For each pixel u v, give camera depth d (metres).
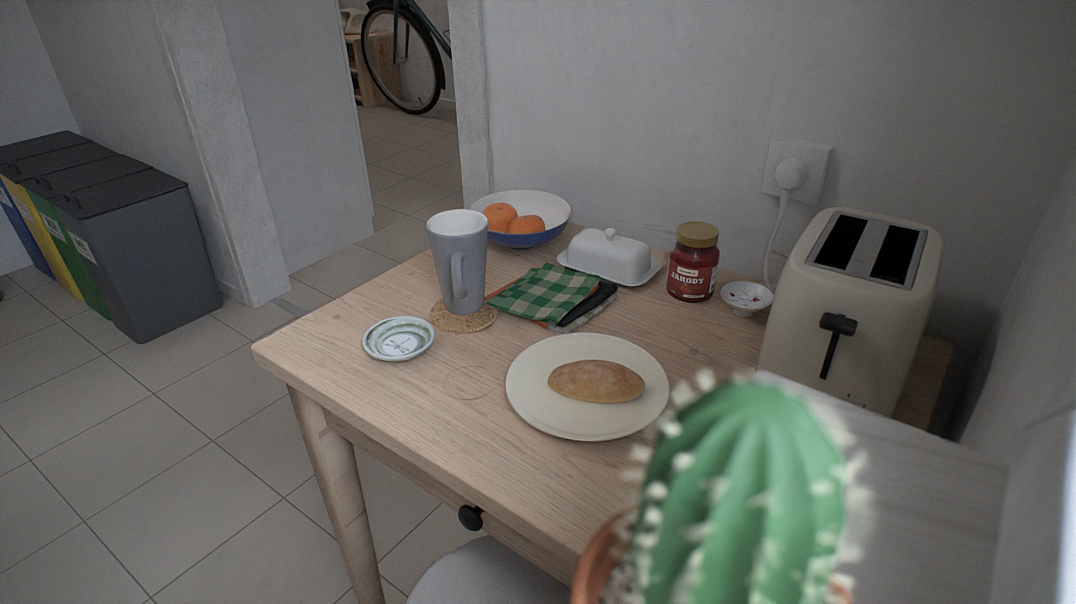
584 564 0.213
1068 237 0.513
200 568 1.416
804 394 0.397
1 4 2.265
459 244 0.838
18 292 2.410
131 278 2.011
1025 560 0.195
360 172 2.615
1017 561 0.203
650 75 0.971
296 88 2.264
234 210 2.112
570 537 0.608
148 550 1.457
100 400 1.890
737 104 0.910
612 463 0.685
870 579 0.291
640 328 0.894
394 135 3.907
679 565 0.168
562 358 0.826
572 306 0.897
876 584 0.288
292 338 0.883
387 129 4.006
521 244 1.033
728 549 0.154
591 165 1.114
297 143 2.338
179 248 2.100
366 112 4.319
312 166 2.421
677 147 0.998
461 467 0.683
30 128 2.447
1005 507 0.249
